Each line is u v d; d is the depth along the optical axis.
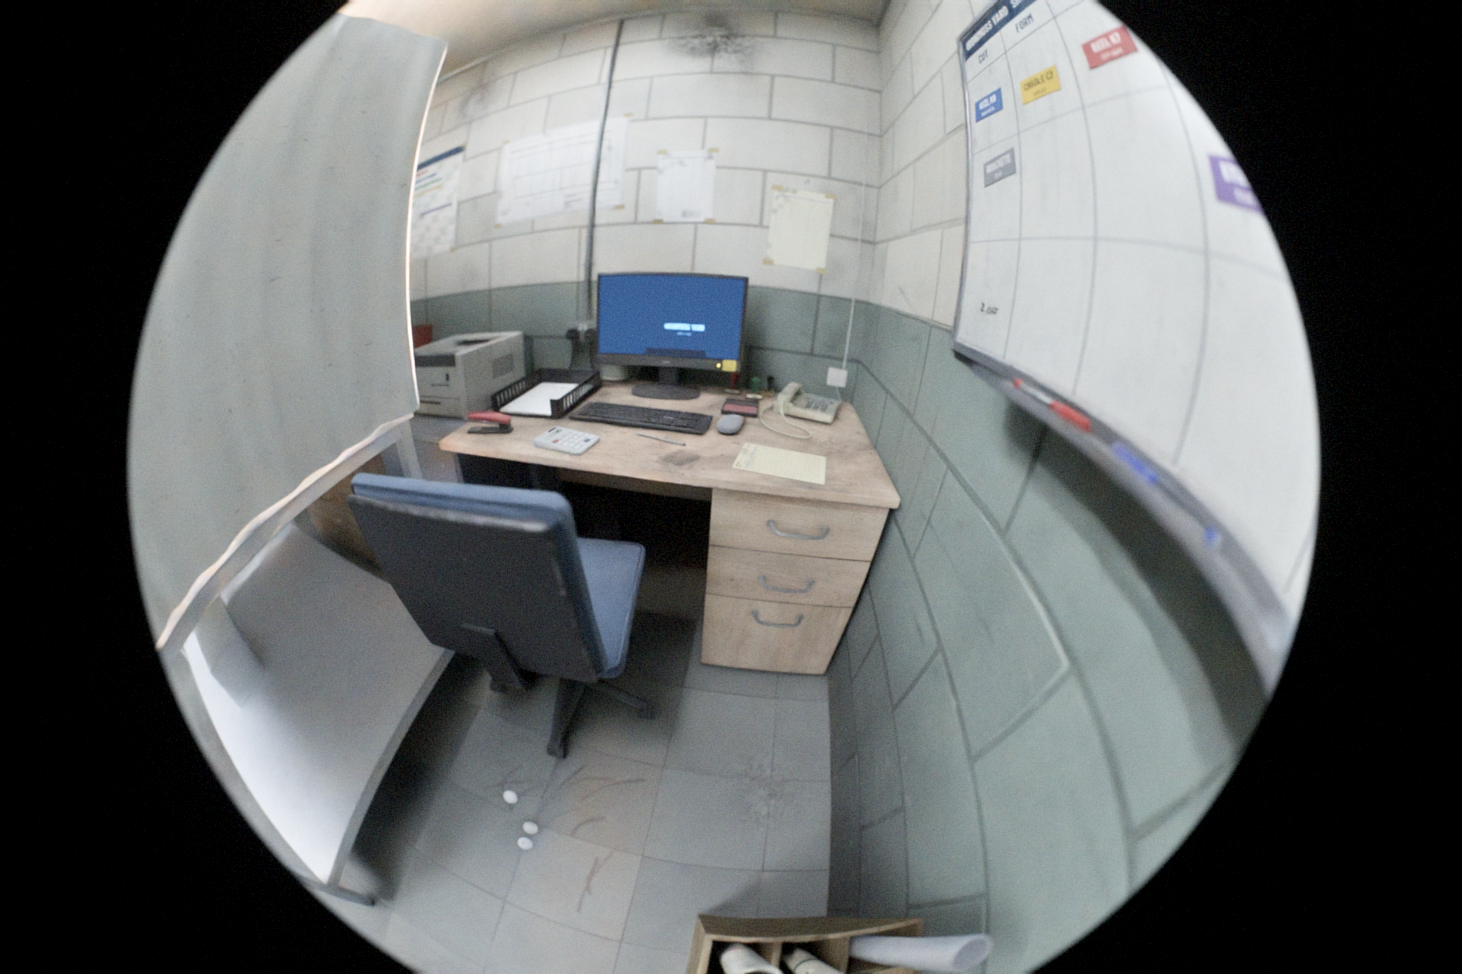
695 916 0.441
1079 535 0.281
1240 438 0.071
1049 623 0.299
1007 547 0.421
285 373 0.330
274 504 0.324
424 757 0.674
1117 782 0.101
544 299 1.401
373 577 1.008
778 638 1.103
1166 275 0.129
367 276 0.481
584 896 0.448
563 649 0.578
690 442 1.016
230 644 0.297
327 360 0.431
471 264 1.342
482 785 0.673
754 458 0.960
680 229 1.243
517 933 0.265
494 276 1.365
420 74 0.296
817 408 1.228
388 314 0.562
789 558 0.962
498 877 0.419
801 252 1.232
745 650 1.145
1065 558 0.297
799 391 1.351
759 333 1.387
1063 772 0.177
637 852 0.609
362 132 0.268
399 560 0.479
